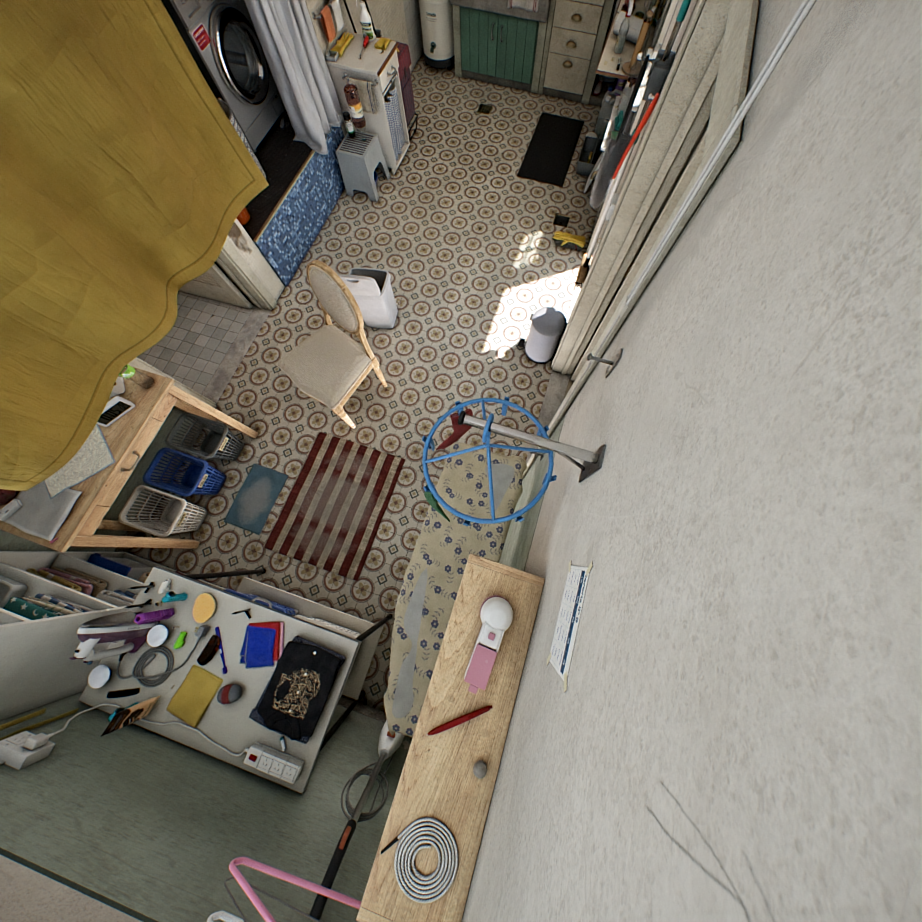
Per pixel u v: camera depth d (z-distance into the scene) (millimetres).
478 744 642
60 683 1344
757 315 273
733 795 172
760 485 216
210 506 2395
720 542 236
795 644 164
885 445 151
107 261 572
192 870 944
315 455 2498
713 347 326
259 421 2581
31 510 1592
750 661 185
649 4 2667
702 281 397
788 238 264
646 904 205
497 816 553
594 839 276
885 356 163
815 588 163
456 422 913
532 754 479
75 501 1605
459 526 1496
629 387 551
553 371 2715
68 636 1321
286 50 2321
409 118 3334
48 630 1250
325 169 2961
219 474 2459
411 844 596
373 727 1870
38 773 1061
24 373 527
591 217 3182
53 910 780
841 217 217
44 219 488
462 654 685
